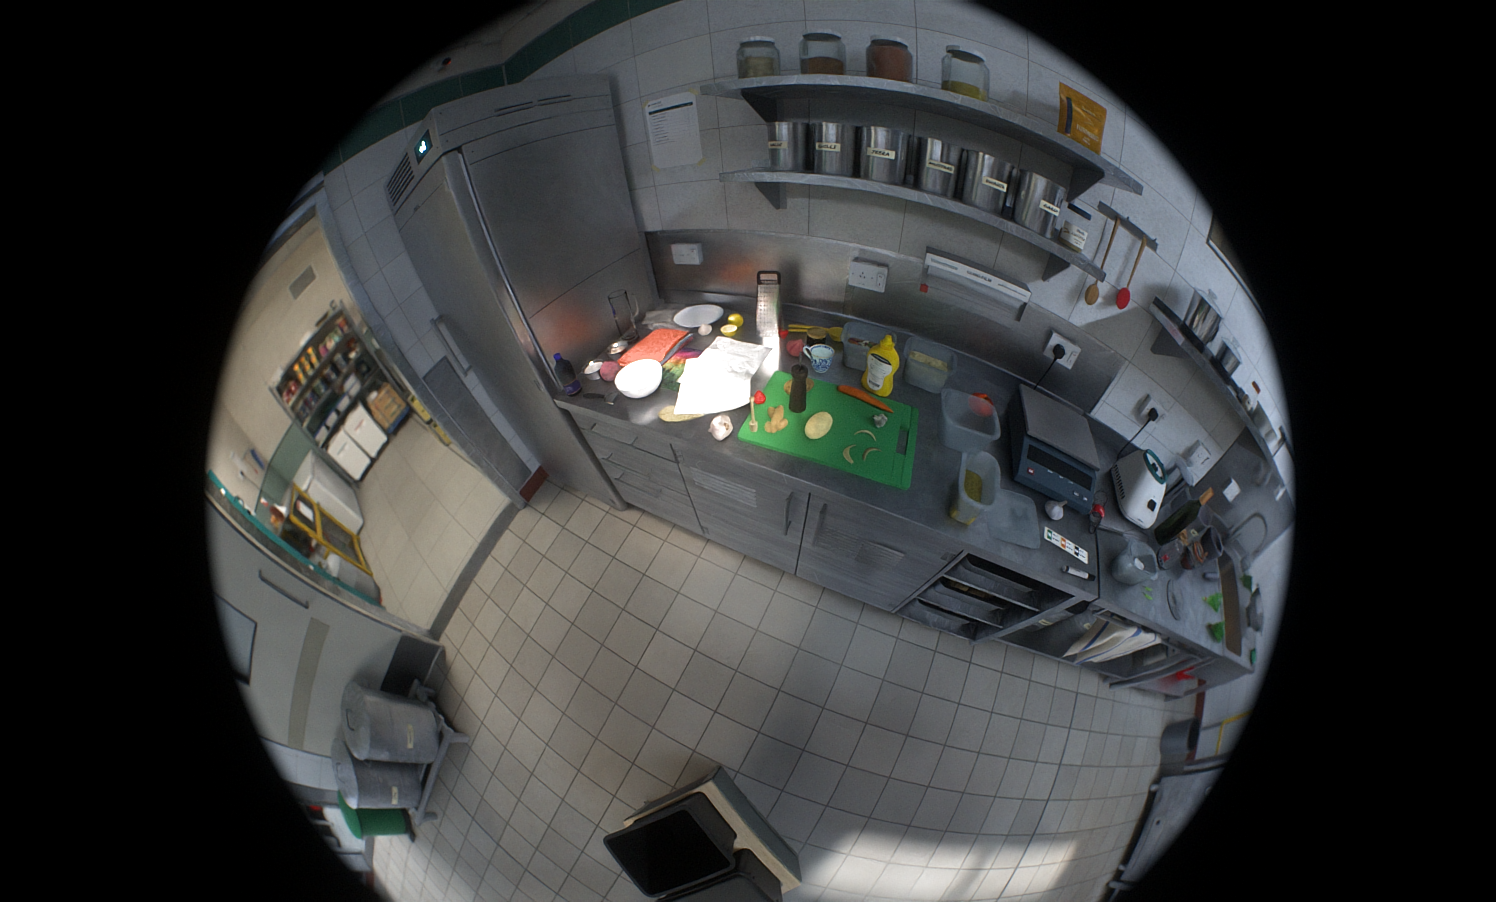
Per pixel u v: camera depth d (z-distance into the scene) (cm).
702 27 28.0
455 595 152.2
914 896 63.9
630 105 58.6
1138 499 59.5
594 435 119.6
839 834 90.3
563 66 37.7
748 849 73.9
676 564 160.8
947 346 98.8
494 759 104.2
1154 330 43.2
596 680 131.0
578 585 156.2
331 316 114.3
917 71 28.7
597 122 57.1
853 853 84.0
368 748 48.7
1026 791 82.6
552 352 97.8
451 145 26.8
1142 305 41.8
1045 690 108.9
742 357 106.8
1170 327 32.3
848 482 79.0
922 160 46.7
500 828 82.0
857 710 120.4
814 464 82.3
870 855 82.2
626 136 71.0
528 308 81.1
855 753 110.3
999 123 26.3
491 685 125.9
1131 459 64.3
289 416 100.1
